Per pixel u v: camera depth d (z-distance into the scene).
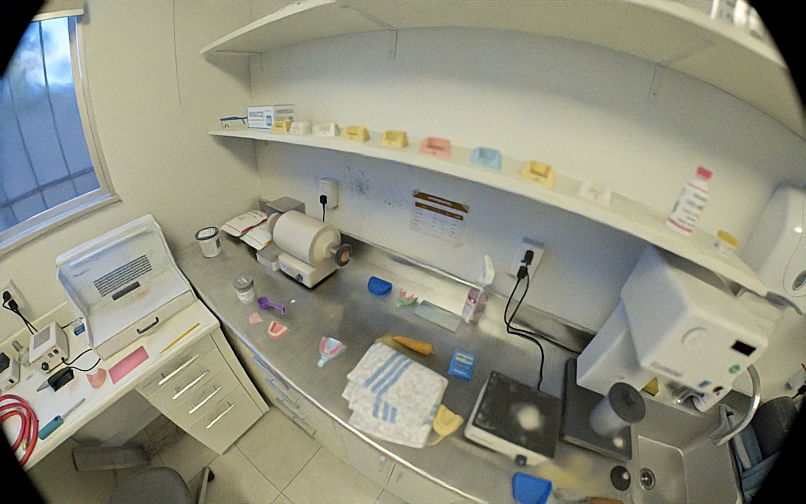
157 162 0.798
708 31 0.148
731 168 0.318
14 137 0.294
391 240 0.998
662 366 0.301
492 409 0.474
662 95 0.363
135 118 0.650
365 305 0.854
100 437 0.690
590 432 0.463
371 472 0.847
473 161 0.503
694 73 0.282
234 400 0.962
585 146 0.522
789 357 0.273
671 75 0.330
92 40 0.382
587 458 0.430
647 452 0.531
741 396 0.394
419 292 0.933
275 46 0.813
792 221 0.201
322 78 0.821
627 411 0.396
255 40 0.685
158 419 1.006
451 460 0.457
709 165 0.353
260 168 1.262
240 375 0.965
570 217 0.619
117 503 0.375
